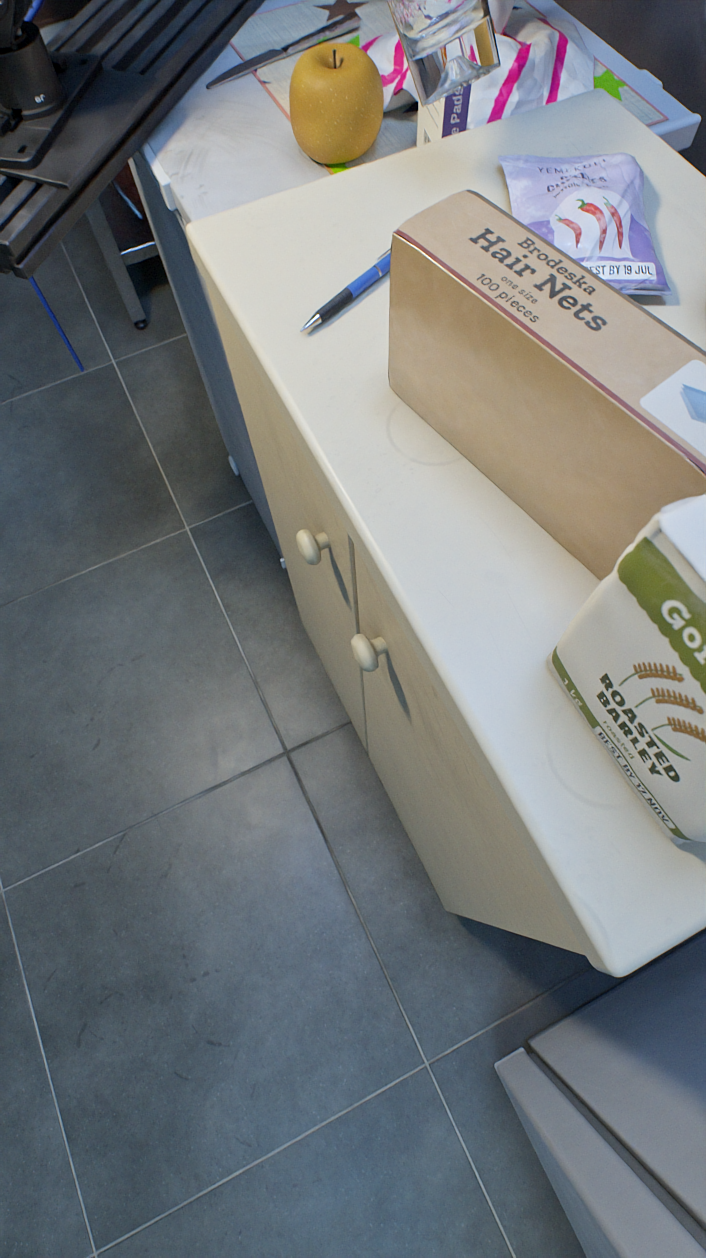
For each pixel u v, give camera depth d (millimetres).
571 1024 1010
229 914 1170
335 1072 1069
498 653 366
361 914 1165
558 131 558
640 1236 487
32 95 609
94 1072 1076
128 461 1584
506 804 350
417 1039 1085
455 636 370
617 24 805
